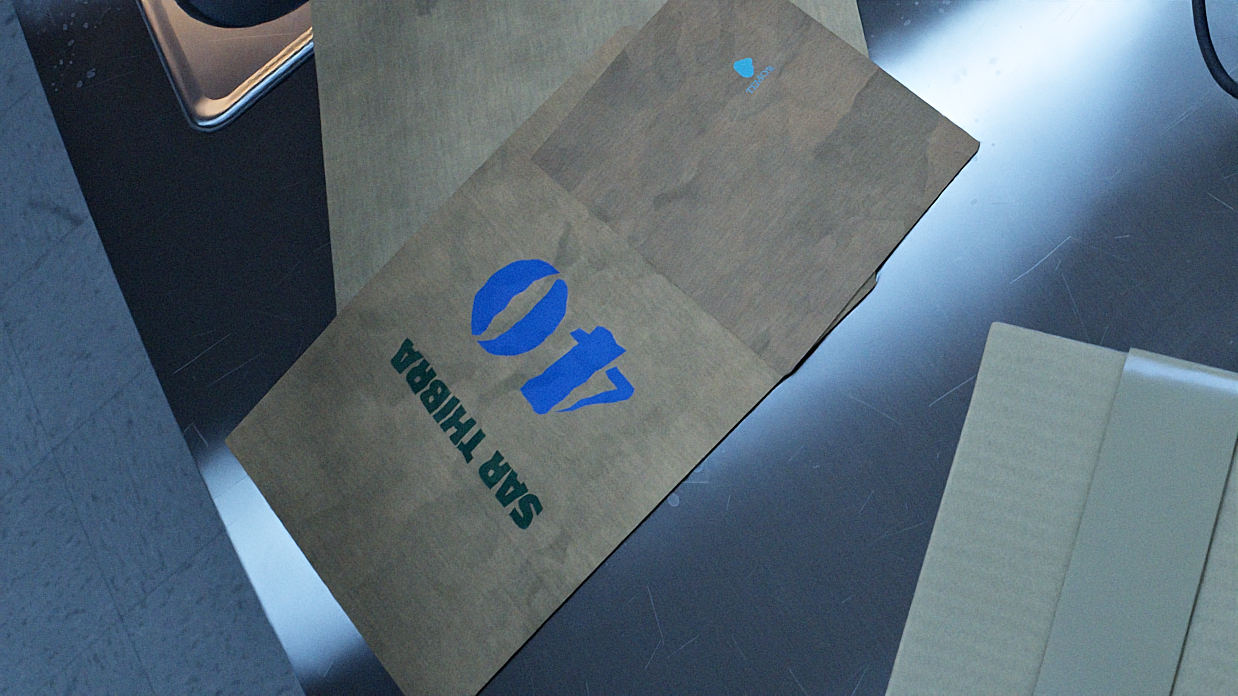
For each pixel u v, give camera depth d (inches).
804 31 24.71
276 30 25.94
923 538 22.48
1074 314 23.15
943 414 22.94
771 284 23.63
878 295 23.52
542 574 22.82
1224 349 22.80
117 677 60.43
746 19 24.89
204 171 25.41
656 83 24.69
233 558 61.31
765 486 22.91
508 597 22.78
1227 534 17.56
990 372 18.31
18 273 66.27
